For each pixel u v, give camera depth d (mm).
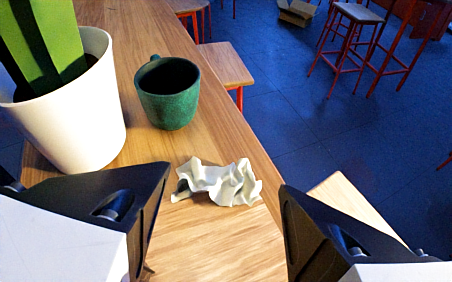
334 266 59
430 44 3308
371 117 1946
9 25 155
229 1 3429
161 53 481
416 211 1382
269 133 1756
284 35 2778
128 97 391
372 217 578
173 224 262
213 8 3206
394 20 3777
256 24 2924
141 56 472
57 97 188
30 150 310
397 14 3936
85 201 56
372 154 1683
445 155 1718
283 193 110
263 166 319
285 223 101
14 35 163
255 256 244
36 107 183
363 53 2696
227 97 401
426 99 2219
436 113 2081
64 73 210
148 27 559
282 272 233
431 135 1863
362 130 1837
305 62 2412
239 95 991
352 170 1582
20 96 222
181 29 554
